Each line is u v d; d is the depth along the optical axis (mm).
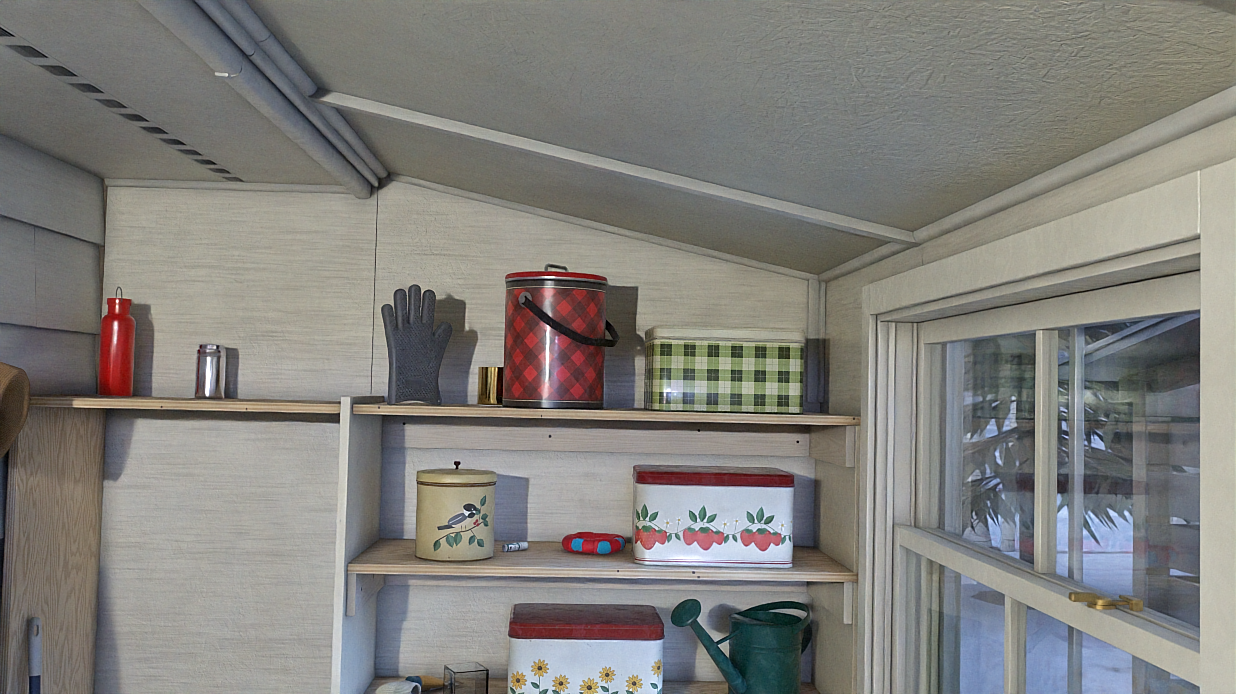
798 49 1219
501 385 2609
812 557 2591
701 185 2008
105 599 2709
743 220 2294
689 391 2416
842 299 2602
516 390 2429
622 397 2780
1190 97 1094
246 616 2720
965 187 1627
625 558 2505
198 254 2753
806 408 2797
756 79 1357
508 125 1930
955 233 1843
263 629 2721
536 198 2635
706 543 2416
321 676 2721
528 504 2759
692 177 1998
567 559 2470
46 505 2425
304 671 2720
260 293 2755
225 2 1507
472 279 2778
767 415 2386
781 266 2789
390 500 2746
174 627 2712
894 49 1153
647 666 2426
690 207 2289
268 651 2719
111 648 2704
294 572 2730
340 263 2766
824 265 2618
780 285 2808
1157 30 964
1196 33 952
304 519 2736
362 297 2765
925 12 1041
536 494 2761
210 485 2730
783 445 2770
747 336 2429
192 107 2000
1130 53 1025
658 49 1332
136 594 2712
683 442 2760
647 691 2424
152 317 2742
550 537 2758
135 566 2715
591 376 2441
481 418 2743
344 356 2757
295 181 2715
